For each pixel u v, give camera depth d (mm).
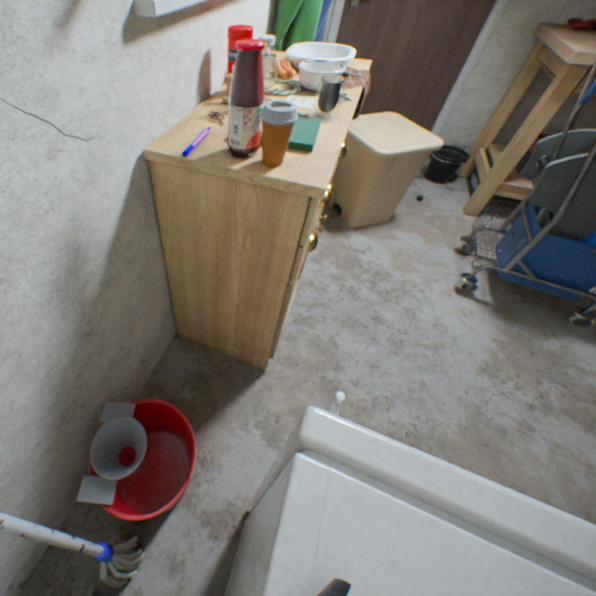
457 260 1742
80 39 537
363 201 1785
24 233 548
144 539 955
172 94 844
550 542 311
